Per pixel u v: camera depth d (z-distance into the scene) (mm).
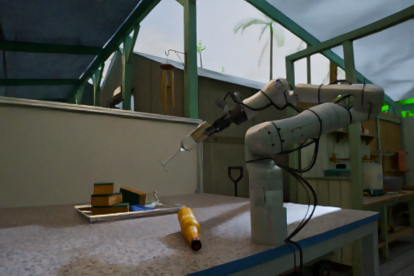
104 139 1708
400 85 4287
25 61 4358
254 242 734
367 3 2648
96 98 4792
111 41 4066
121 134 1777
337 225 912
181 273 525
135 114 1814
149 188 1872
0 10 2812
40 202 1468
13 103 1399
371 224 1084
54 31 3487
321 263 1992
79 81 5921
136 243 738
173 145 2013
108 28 3711
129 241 758
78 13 3140
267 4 2914
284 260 718
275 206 717
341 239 917
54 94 6903
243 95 2817
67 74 5500
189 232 716
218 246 701
